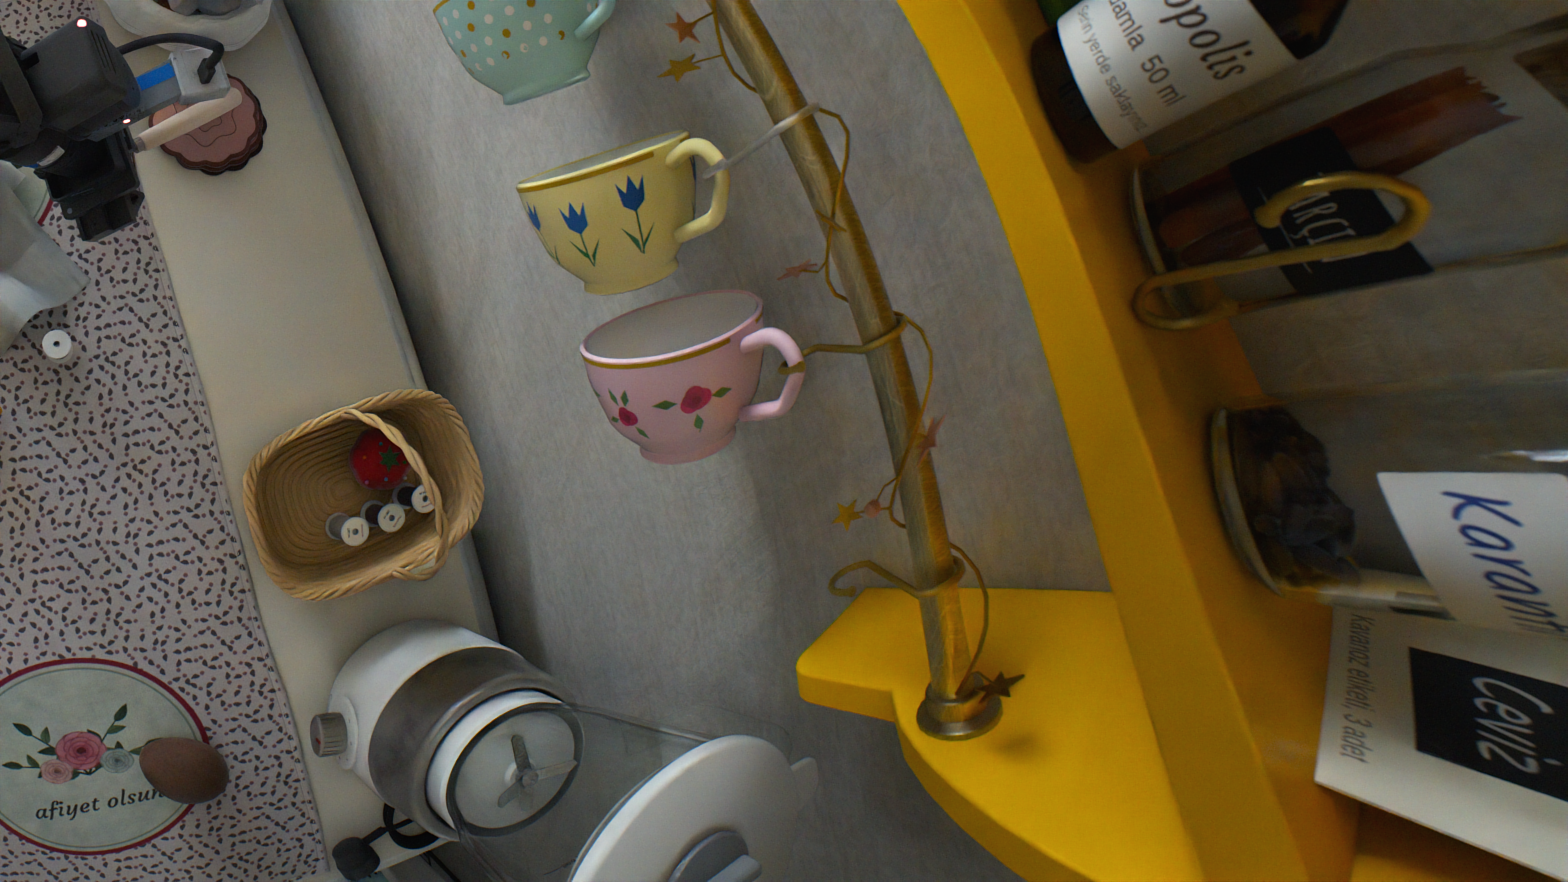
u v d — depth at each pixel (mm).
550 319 438
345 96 739
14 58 444
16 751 427
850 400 191
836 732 133
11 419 582
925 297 158
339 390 595
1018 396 103
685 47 299
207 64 469
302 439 568
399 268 671
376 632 479
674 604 286
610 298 374
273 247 665
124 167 539
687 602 275
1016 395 104
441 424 530
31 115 429
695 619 264
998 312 120
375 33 649
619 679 321
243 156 703
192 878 354
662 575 303
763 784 123
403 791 289
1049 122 71
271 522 530
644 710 285
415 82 591
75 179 562
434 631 431
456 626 445
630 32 338
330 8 737
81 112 451
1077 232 58
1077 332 53
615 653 332
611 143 365
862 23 191
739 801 122
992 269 125
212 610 496
